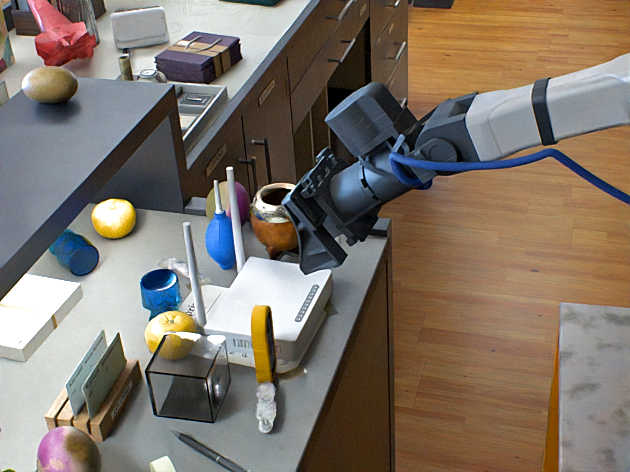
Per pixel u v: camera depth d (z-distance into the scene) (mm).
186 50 1916
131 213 1498
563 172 3264
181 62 1880
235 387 1208
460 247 2925
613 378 1150
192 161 1631
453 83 3912
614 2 4563
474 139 944
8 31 2203
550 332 2565
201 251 1470
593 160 3320
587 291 2705
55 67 1417
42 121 1388
